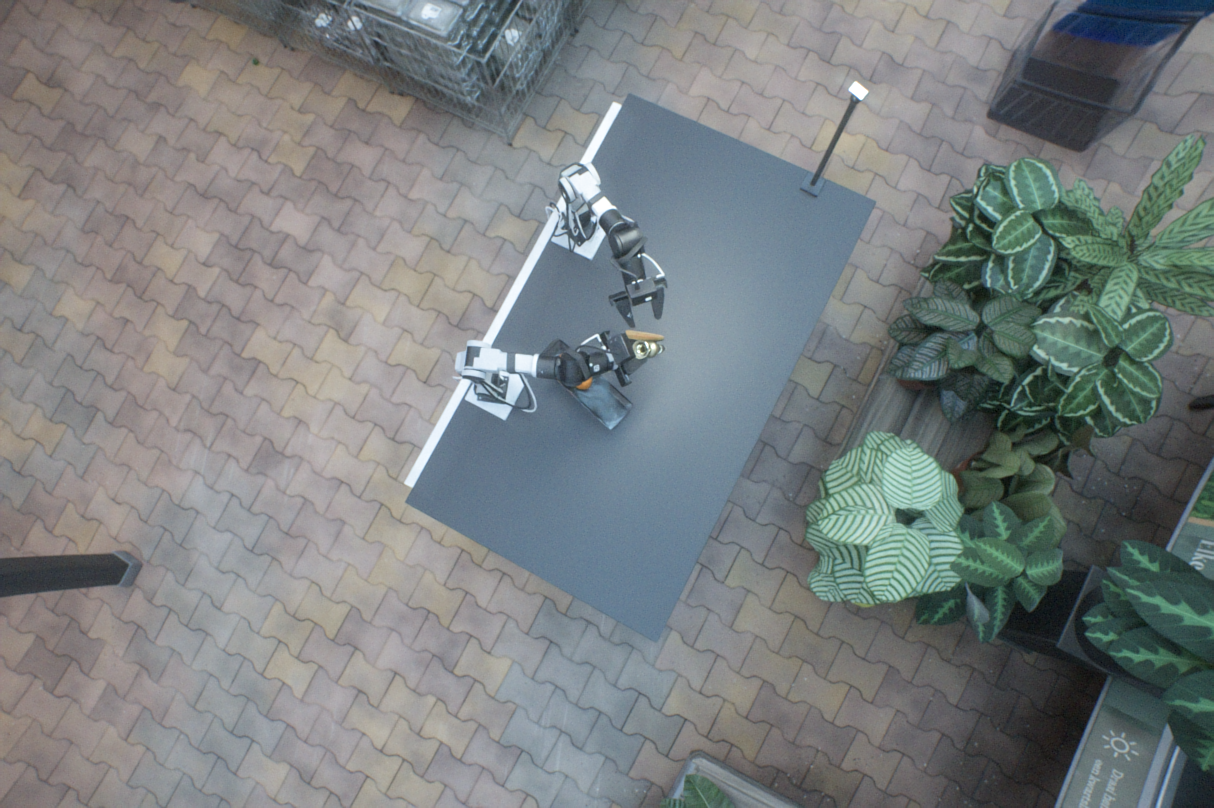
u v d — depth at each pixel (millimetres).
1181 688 1607
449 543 3045
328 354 3221
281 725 2990
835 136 1987
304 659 3024
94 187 3467
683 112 3250
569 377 1788
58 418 3294
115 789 3008
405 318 3216
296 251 3311
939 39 3200
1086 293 2269
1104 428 2275
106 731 3049
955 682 2786
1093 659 2134
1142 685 2135
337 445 3153
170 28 3570
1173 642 1705
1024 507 2241
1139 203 2254
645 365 2249
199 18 3564
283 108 3434
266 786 2956
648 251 2305
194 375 3263
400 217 3292
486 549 3028
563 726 2893
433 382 3159
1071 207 2310
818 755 2792
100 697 3075
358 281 3262
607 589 2156
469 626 2986
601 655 2922
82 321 3359
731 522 2957
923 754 2756
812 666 2846
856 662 2833
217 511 3156
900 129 3150
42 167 3510
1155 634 1720
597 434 2229
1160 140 3042
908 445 2453
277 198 3362
